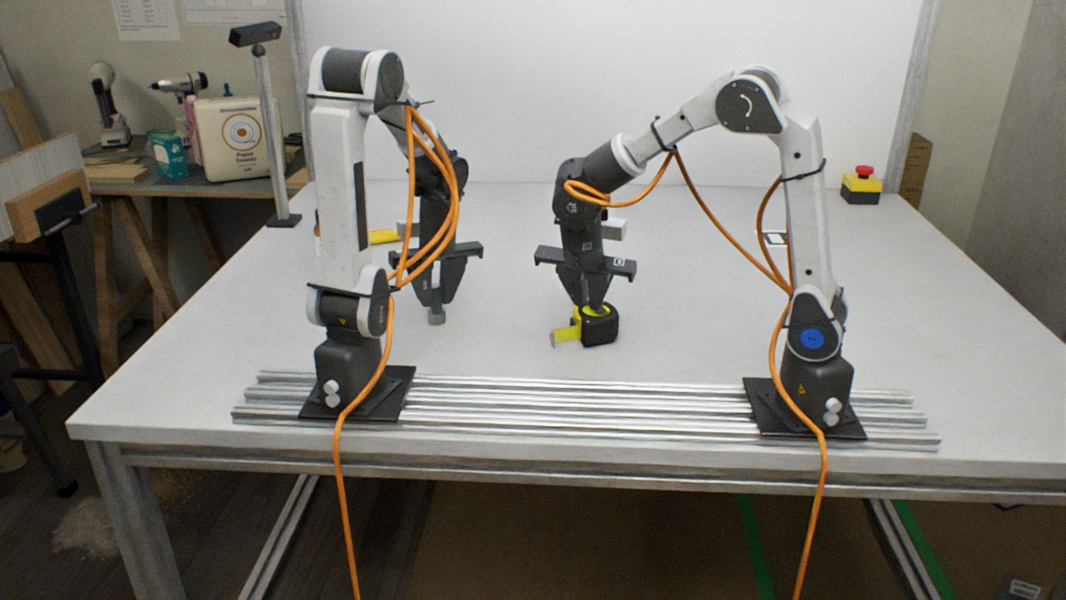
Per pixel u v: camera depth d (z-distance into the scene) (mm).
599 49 1734
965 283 1370
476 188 1849
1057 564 1890
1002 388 1066
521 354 1153
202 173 2283
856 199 1735
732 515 2054
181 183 2200
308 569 1888
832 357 920
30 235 1755
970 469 935
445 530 2006
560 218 999
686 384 1042
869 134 1779
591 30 1717
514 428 972
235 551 1942
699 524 2024
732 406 998
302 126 1832
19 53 2605
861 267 1433
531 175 1880
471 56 1760
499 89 1790
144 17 2517
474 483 2173
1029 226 2272
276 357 1147
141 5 2500
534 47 1742
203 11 2493
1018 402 1036
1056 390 1061
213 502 2104
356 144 874
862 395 1016
